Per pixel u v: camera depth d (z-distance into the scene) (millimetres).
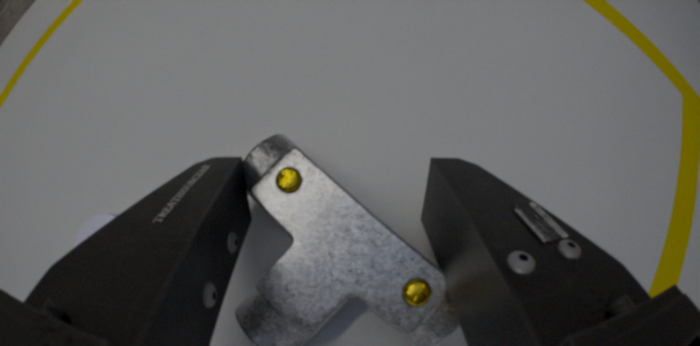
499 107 126
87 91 138
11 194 113
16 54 169
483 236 59
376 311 83
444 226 81
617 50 142
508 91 129
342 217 85
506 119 124
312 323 74
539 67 134
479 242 59
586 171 114
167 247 51
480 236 59
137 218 58
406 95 128
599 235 103
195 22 150
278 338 75
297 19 146
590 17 152
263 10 150
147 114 129
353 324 97
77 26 165
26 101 142
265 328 75
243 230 91
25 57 163
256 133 124
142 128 126
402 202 112
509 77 132
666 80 135
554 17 149
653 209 105
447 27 143
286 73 134
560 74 133
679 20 167
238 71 135
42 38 169
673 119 124
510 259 51
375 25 143
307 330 74
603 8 156
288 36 142
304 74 133
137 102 132
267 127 124
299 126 124
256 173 92
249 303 81
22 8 290
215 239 67
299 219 85
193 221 60
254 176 93
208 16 151
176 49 143
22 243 102
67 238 106
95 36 156
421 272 79
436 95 128
